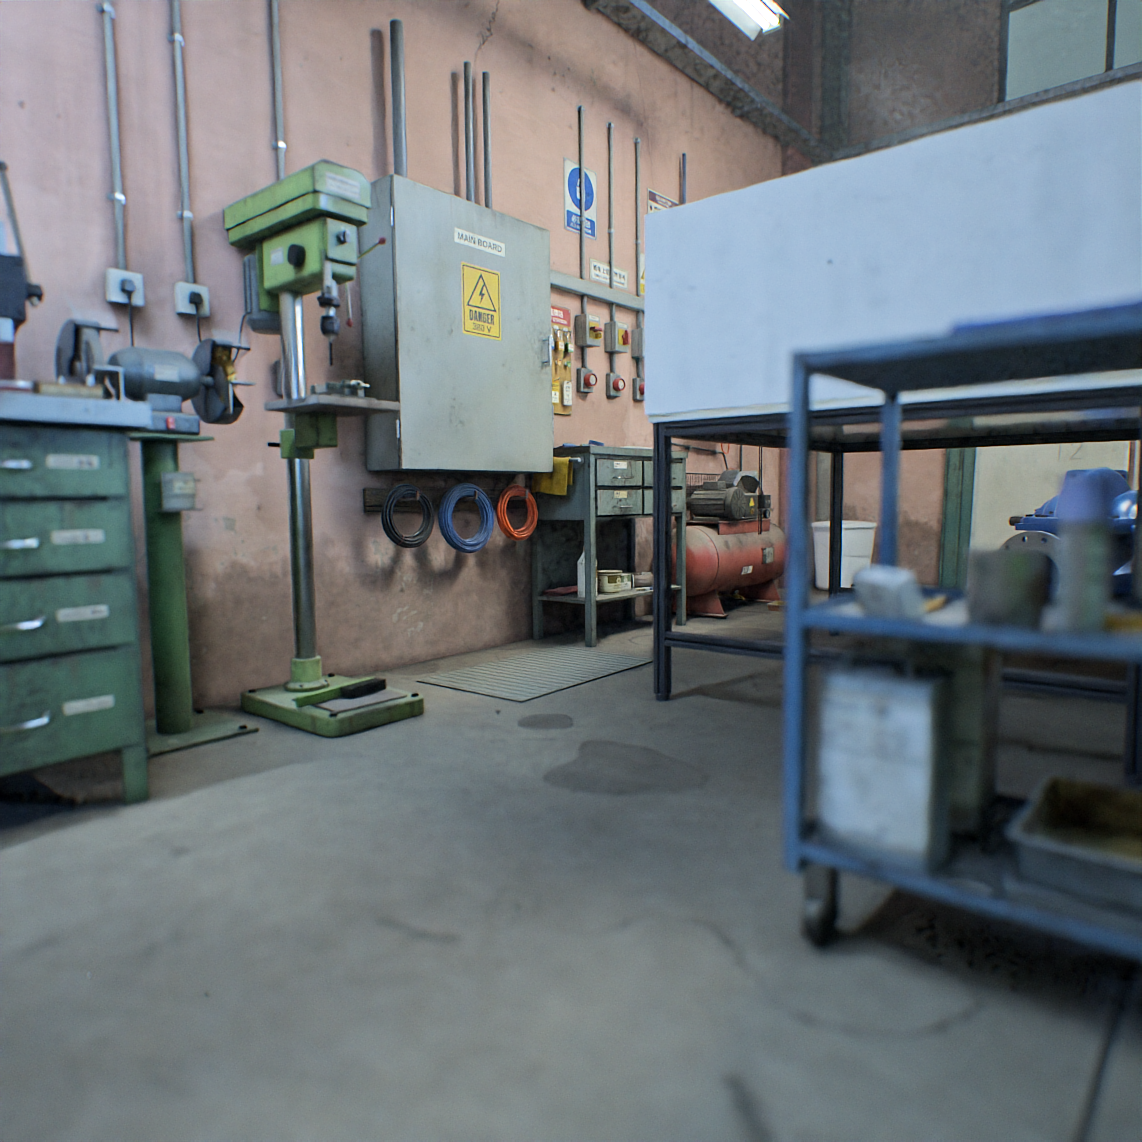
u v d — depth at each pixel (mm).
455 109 3188
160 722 2184
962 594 1321
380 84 2917
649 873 1379
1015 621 960
